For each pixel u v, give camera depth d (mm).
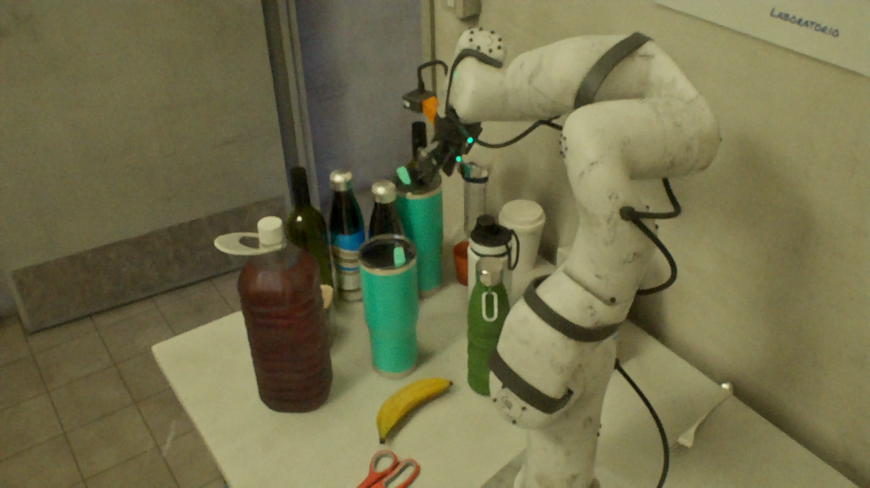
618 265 871
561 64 907
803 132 1103
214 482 2165
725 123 1208
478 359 1329
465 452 1276
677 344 1462
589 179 822
